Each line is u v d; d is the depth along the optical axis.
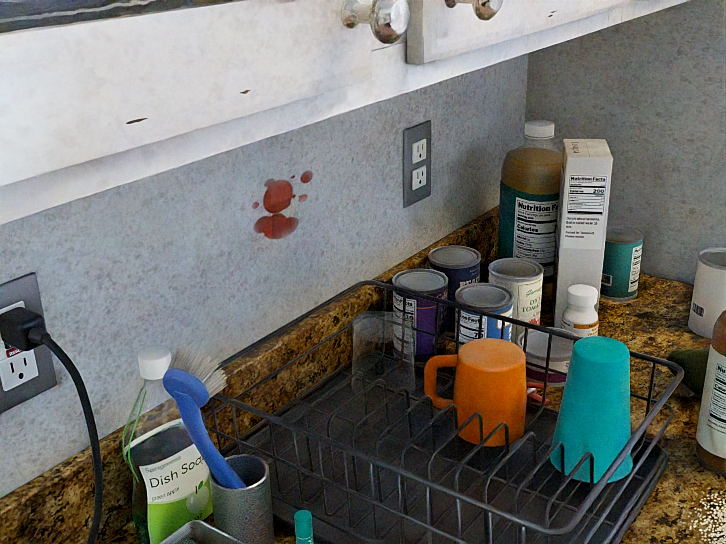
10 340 0.705
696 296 1.213
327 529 0.852
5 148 0.339
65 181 0.387
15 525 0.755
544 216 1.270
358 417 1.035
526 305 1.159
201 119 0.423
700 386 1.032
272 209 0.979
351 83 0.521
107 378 0.833
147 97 0.391
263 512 0.791
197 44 0.409
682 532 0.843
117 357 0.838
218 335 0.952
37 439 0.781
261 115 0.484
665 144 1.347
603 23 0.870
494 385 0.907
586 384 0.846
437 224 1.305
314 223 1.051
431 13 0.572
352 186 1.100
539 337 1.141
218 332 0.951
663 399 0.830
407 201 1.209
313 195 1.037
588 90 1.391
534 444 0.843
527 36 0.736
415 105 1.180
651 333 1.228
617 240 1.290
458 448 0.906
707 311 1.200
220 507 0.781
